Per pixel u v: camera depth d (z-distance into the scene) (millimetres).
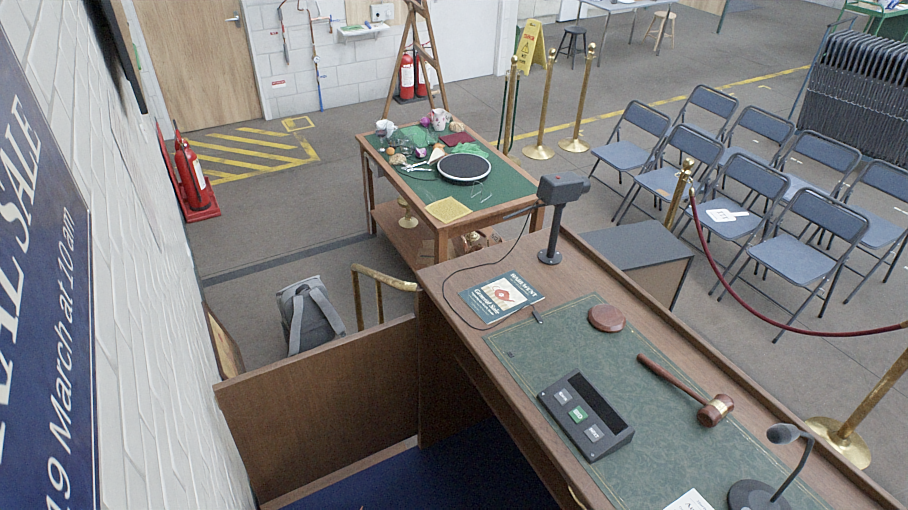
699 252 3902
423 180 3119
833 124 4821
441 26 5991
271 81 5372
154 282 1273
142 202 1518
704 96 4334
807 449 924
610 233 2466
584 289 1597
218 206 4202
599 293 1583
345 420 1827
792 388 2952
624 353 1401
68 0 1325
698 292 3563
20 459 336
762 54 7436
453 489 2052
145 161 2168
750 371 3043
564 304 1543
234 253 3837
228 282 3593
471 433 2244
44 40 858
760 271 3740
